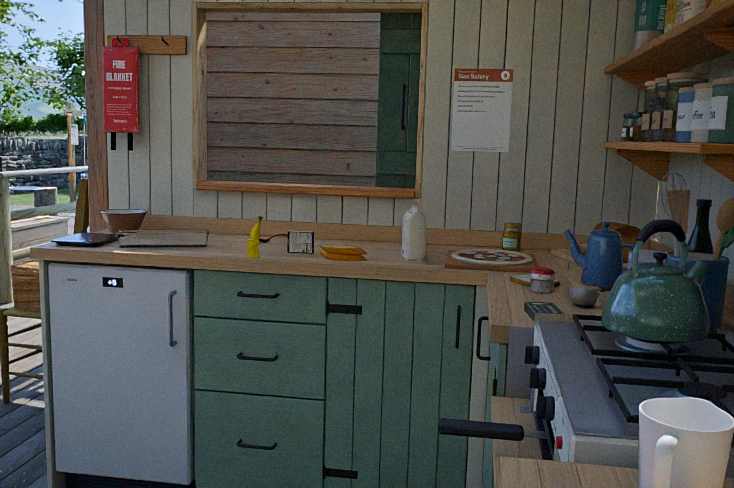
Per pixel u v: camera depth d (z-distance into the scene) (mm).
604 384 1109
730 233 1595
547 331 1409
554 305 1653
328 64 3469
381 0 2627
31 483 2642
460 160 2666
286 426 2352
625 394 1067
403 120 2721
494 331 1554
